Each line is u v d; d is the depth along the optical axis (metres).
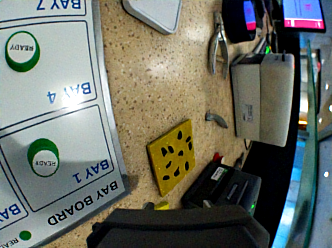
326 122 5.260
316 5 0.671
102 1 0.139
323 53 8.010
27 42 0.079
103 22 0.146
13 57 0.074
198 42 0.278
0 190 0.087
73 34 0.120
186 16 0.242
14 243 0.092
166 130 0.250
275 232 0.396
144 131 0.217
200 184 0.332
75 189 0.144
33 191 0.111
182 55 0.250
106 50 0.157
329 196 4.107
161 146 0.235
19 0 0.076
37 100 0.108
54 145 0.121
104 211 0.184
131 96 0.192
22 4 0.079
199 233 0.074
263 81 0.349
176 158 0.267
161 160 0.239
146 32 0.190
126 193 0.195
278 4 1.005
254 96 0.388
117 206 0.199
